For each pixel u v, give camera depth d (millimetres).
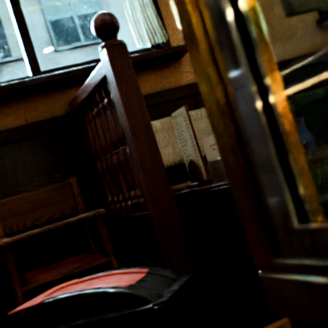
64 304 1310
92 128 2179
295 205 353
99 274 1489
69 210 2170
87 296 1291
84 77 2312
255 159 352
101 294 1280
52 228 1816
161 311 1229
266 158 340
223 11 338
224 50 349
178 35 2549
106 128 2036
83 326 1274
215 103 365
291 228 336
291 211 334
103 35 1705
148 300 1248
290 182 336
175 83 2516
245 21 347
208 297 1835
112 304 1274
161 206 1683
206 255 1872
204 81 370
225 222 2029
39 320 1333
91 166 2340
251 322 1879
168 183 1699
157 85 2486
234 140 361
